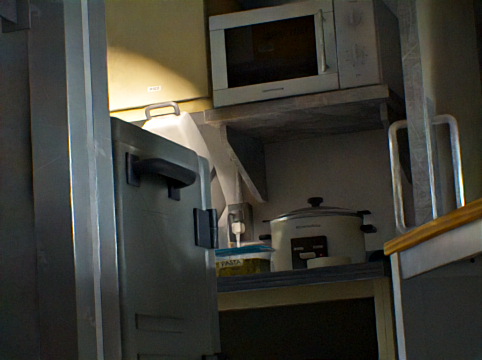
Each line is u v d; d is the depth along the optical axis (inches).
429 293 113.81
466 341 113.66
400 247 111.39
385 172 160.16
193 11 156.57
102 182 68.78
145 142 78.25
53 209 65.54
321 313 159.55
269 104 148.99
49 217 65.55
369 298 157.87
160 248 78.53
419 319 113.01
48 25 67.05
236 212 162.46
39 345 64.85
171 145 82.04
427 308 113.55
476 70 154.66
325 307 159.49
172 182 80.83
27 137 66.64
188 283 82.02
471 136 145.86
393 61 153.59
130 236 74.70
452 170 132.56
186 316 81.09
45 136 66.24
